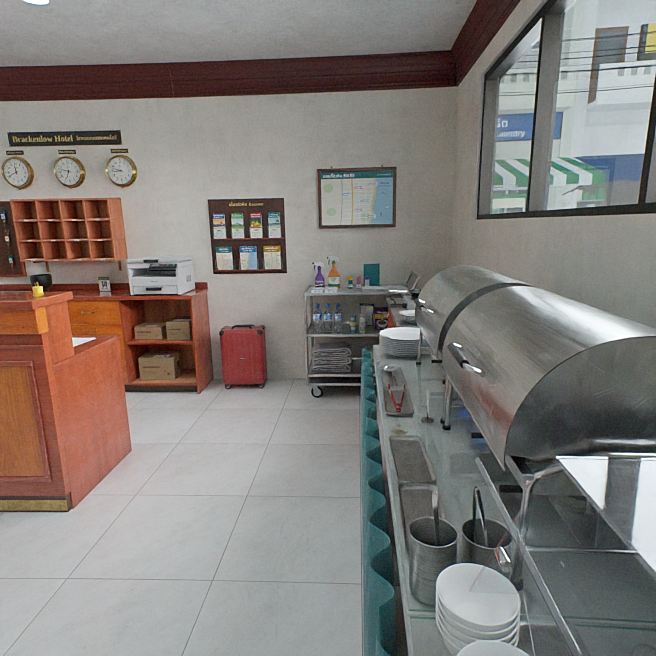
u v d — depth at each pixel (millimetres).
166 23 3075
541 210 2125
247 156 3986
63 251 4252
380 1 2826
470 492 1150
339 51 3610
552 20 2109
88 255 4246
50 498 2403
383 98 3825
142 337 4080
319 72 3789
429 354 2343
